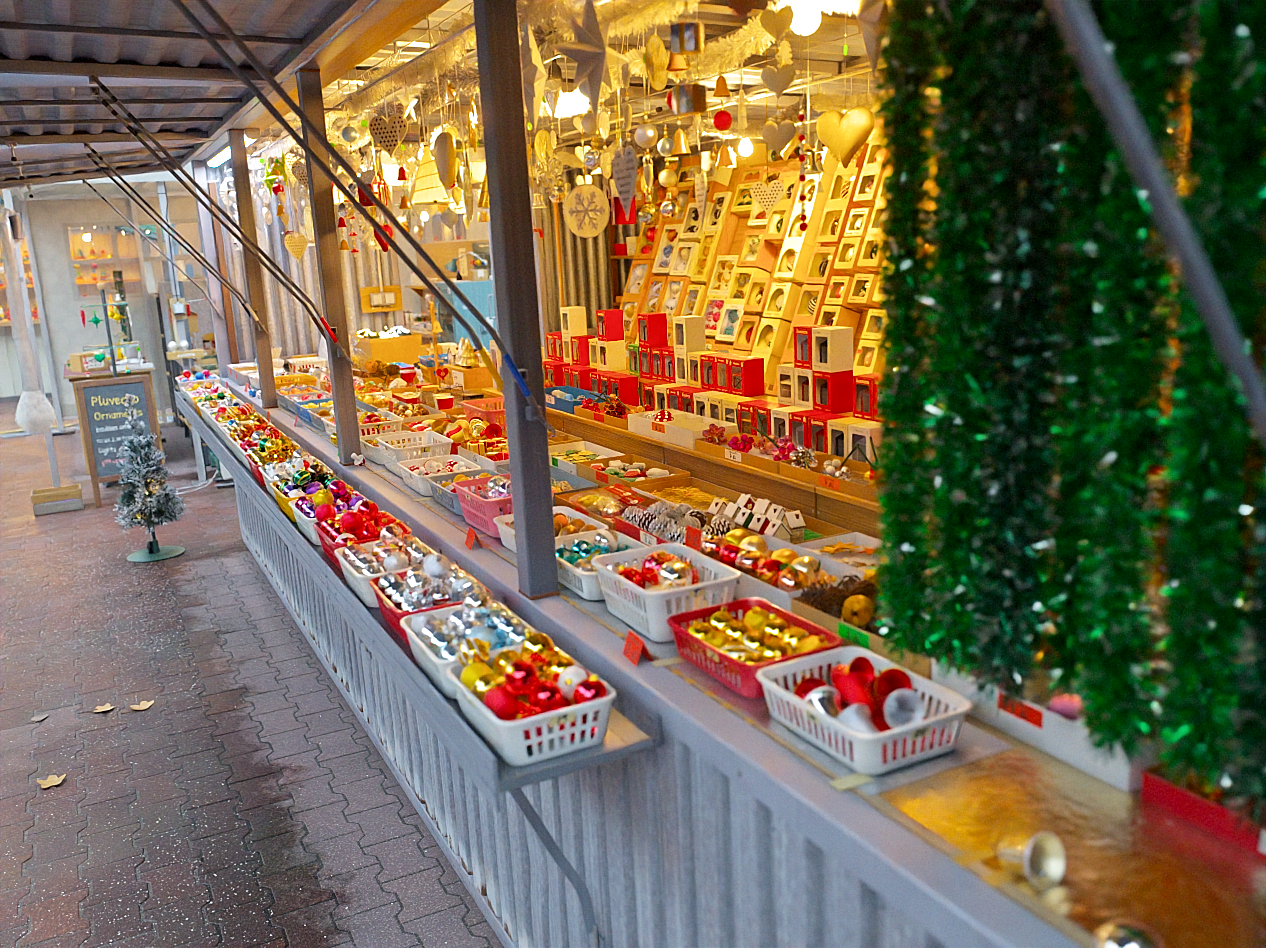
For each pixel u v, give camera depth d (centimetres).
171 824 319.2
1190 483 91.0
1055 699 135.7
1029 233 103.0
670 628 179.5
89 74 290.6
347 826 313.0
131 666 446.4
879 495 124.9
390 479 318.3
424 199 271.0
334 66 321.9
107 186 1069.7
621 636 183.4
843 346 268.9
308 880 287.0
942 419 114.3
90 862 301.3
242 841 307.9
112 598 538.4
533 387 197.1
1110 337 95.0
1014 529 107.7
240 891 283.7
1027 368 105.3
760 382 307.2
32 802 336.8
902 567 123.6
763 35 228.9
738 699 156.1
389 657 192.7
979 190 108.9
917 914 111.6
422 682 173.3
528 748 153.7
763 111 543.4
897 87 113.6
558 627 192.2
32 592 555.6
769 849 140.3
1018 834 118.4
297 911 273.7
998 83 101.4
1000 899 107.3
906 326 119.0
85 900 283.2
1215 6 80.8
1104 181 92.7
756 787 137.5
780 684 152.0
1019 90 99.4
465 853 275.9
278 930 266.3
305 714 390.7
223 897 281.5
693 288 581.3
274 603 518.0
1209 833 116.7
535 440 199.1
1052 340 104.6
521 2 229.6
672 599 176.7
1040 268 103.1
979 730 142.7
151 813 326.2
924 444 123.1
